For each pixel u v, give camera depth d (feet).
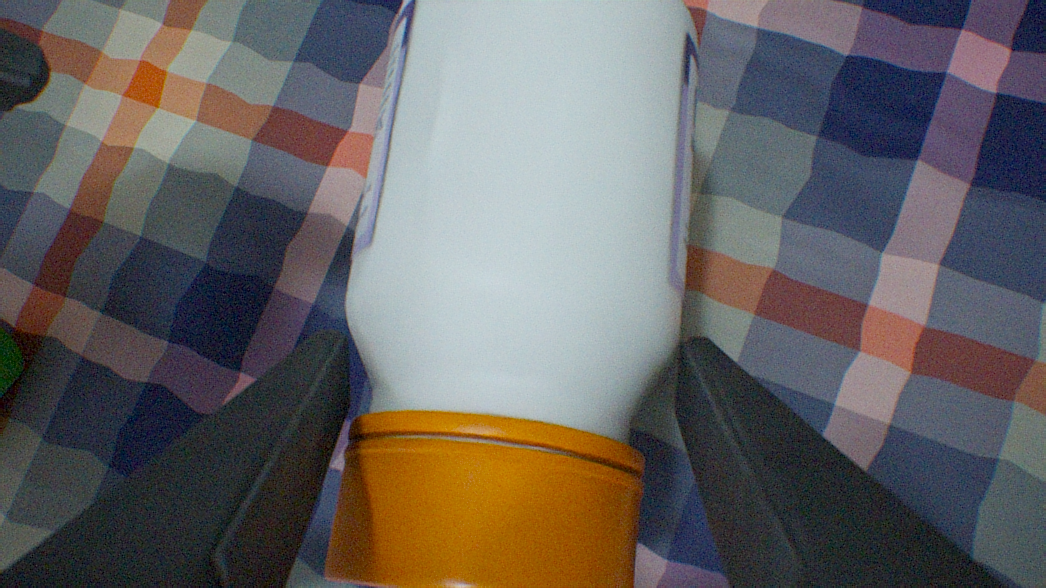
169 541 0.282
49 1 1.031
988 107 0.808
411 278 0.426
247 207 0.925
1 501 0.905
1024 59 0.811
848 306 0.793
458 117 0.446
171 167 0.953
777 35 0.859
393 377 0.445
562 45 0.452
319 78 0.942
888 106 0.825
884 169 0.813
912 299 0.784
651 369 0.460
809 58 0.849
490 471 0.398
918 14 0.838
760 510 0.324
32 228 0.969
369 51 0.938
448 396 0.421
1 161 0.996
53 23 1.023
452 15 0.472
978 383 0.760
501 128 0.437
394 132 0.474
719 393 0.415
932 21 0.834
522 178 0.428
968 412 0.756
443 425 0.407
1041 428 0.743
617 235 0.434
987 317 0.770
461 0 0.472
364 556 0.404
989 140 0.801
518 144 0.434
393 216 0.447
